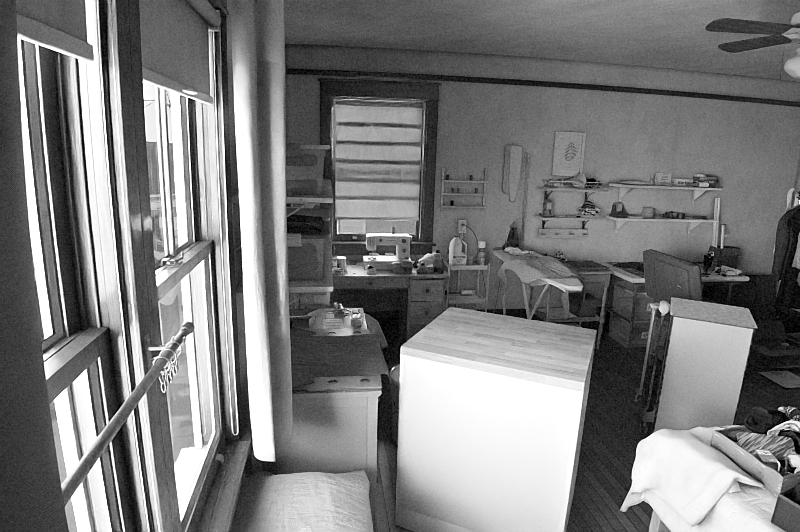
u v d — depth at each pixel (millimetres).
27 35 557
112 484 868
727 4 2556
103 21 753
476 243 4702
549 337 2323
